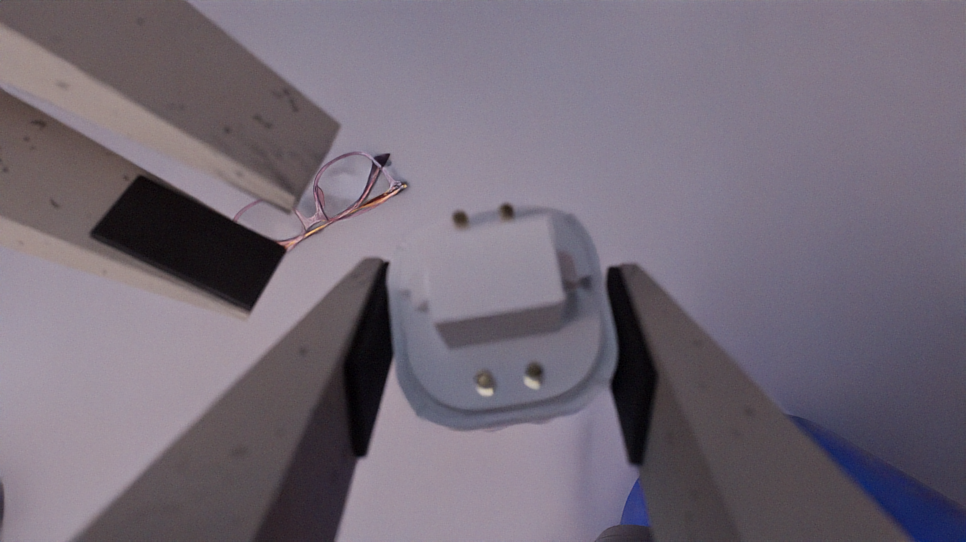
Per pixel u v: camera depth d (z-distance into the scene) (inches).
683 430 2.81
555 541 19.63
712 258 18.63
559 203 18.53
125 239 4.65
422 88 18.25
